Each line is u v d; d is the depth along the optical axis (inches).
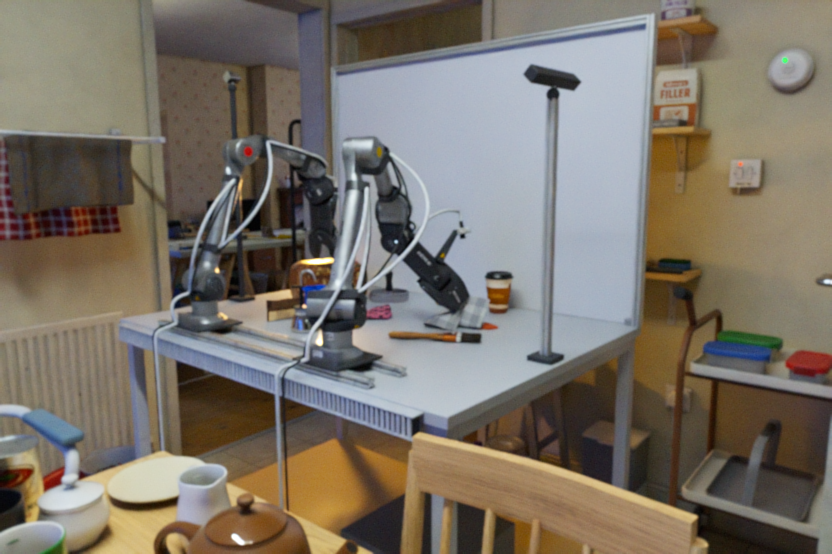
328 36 122.08
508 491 32.18
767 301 81.41
